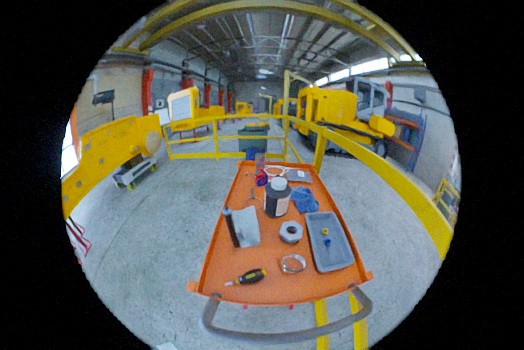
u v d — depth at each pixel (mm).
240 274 241
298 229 327
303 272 242
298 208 440
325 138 827
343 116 3217
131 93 3336
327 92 2878
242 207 454
